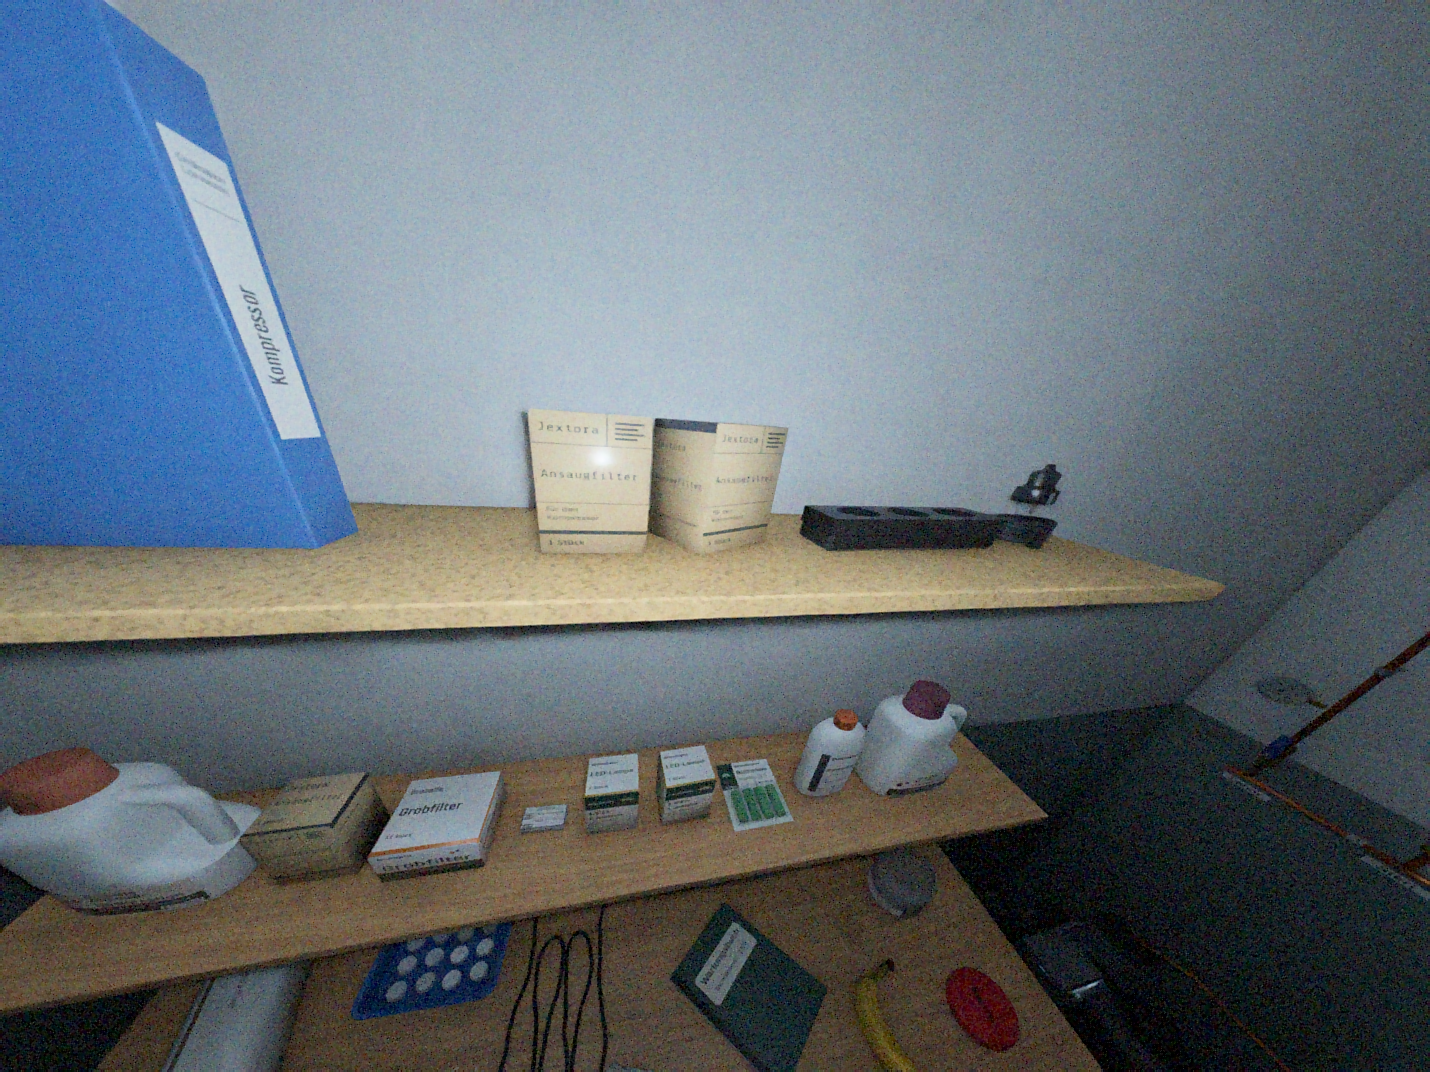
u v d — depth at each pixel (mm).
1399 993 700
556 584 242
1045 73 323
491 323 337
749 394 407
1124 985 893
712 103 296
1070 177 364
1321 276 463
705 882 484
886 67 304
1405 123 396
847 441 454
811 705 693
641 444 265
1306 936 795
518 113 280
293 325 313
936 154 337
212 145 194
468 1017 617
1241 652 884
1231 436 563
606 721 613
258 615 192
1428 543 681
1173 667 875
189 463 231
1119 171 369
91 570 215
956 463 497
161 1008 602
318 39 248
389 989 629
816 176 329
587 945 710
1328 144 392
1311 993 788
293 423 245
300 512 254
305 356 324
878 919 781
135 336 200
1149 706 951
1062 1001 895
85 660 414
